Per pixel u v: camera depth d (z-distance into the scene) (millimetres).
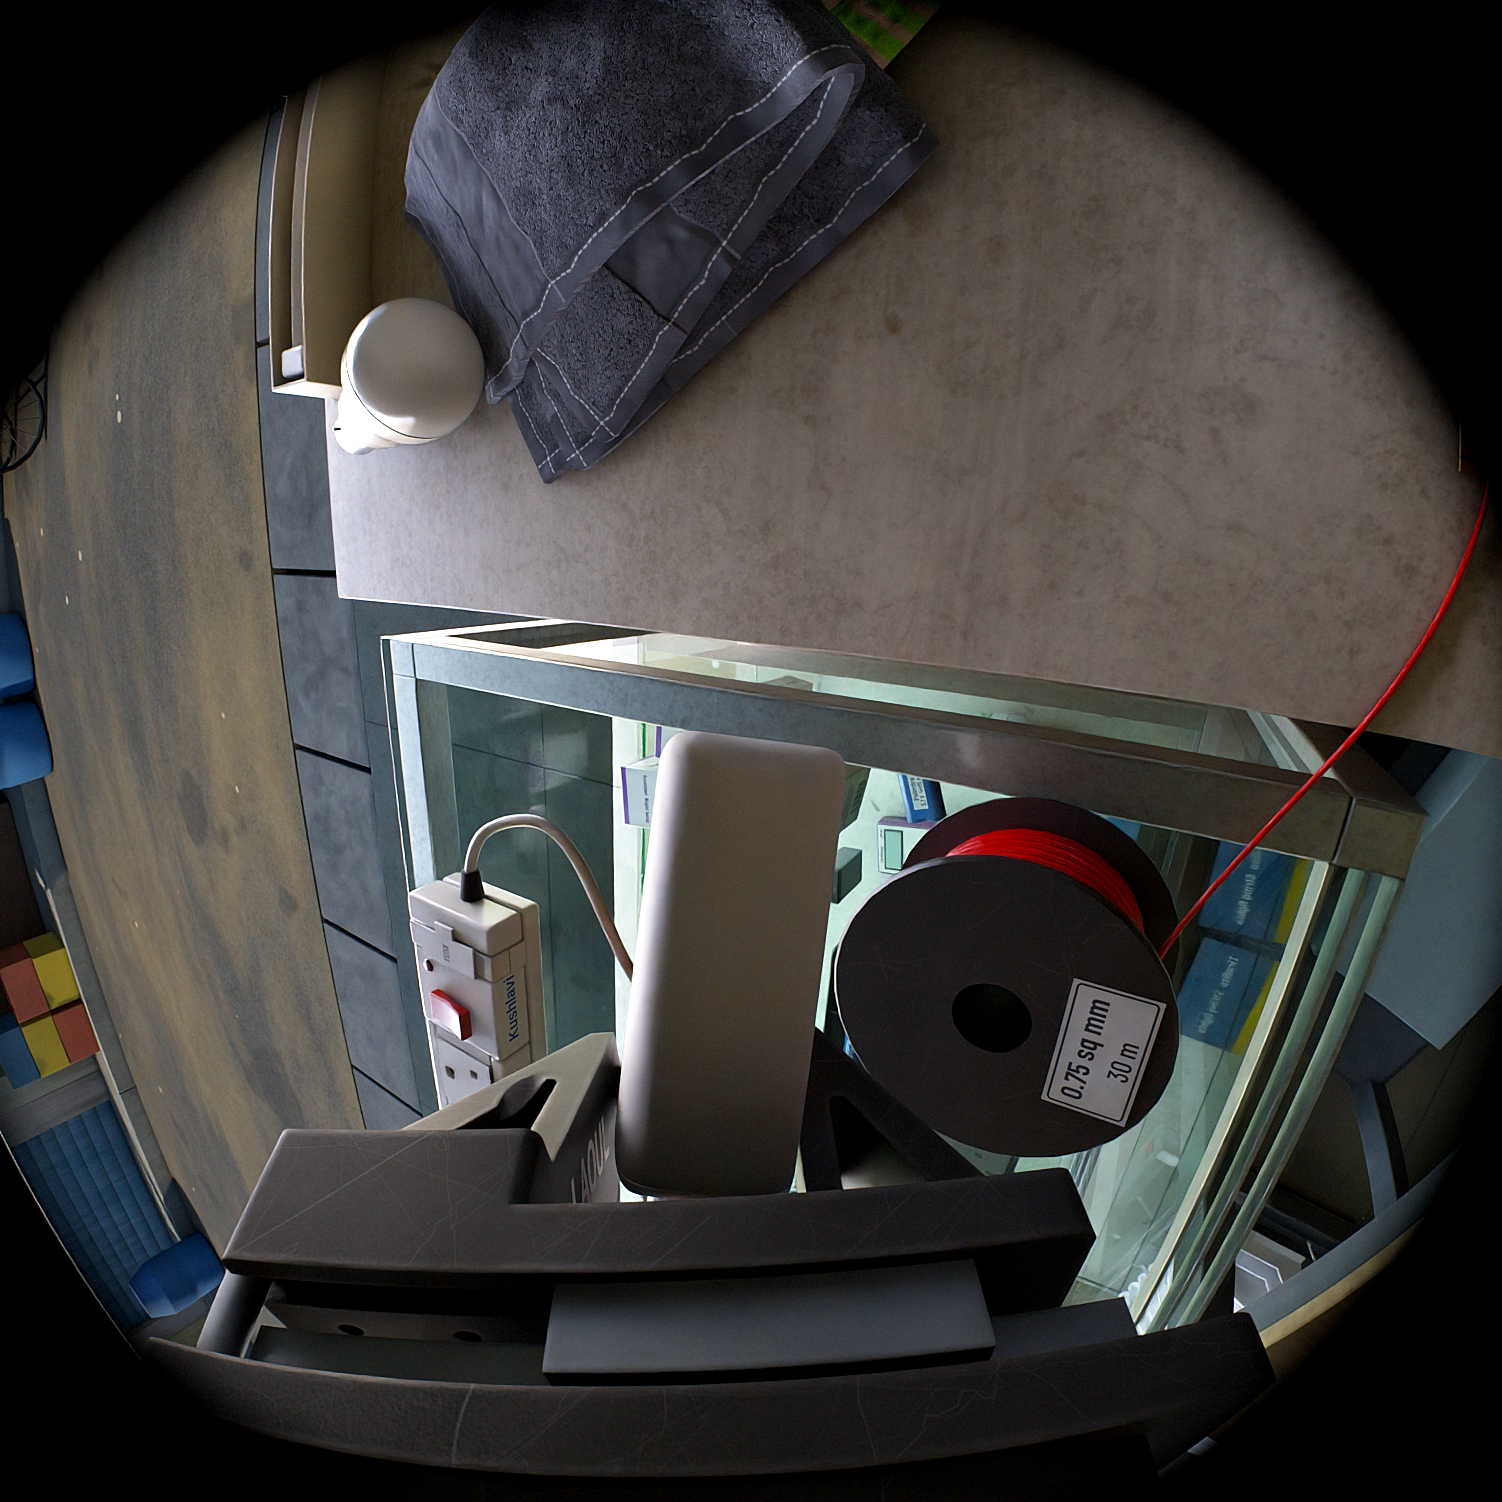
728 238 210
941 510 222
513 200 221
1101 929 171
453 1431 50
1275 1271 948
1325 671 178
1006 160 183
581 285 229
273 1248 64
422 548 354
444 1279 64
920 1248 62
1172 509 188
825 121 180
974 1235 63
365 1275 64
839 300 219
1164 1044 169
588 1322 61
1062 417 196
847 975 214
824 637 253
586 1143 97
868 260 211
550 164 205
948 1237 63
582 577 304
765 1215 66
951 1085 205
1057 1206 64
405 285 316
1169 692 201
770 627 264
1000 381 202
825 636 253
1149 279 174
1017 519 211
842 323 221
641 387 251
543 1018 392
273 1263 63
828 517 241
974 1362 53
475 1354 63
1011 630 220
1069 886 173
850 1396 52
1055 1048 185
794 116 182
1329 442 163
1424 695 165
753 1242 64
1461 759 646
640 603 292
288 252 315
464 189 232
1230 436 176
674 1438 50
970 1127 205
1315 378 160
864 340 219
